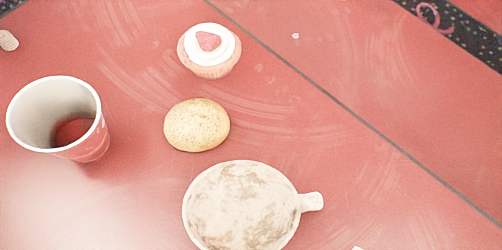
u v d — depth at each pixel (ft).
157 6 2.322
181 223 1.932
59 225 1.918
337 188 2.002
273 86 2.174
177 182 1.996
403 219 1.960
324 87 3.218
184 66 2.202
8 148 2.034
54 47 2.223
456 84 3.251
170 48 2.236
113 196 1.967
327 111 2.134
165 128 2.014
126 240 1.902
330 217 1.956
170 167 2.019
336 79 3.243
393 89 3.225
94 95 1.751
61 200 1.956
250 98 2.149
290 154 2.054
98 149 1.939
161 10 2.314
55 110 1.943
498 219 2.909
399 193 2.001
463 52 3.347
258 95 2.155
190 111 1.994
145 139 2.064
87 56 2.209
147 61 2.207
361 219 1.956
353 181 2.015
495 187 2.985
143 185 1.987
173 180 1.998
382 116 3.148
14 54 2.204
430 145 3.080
